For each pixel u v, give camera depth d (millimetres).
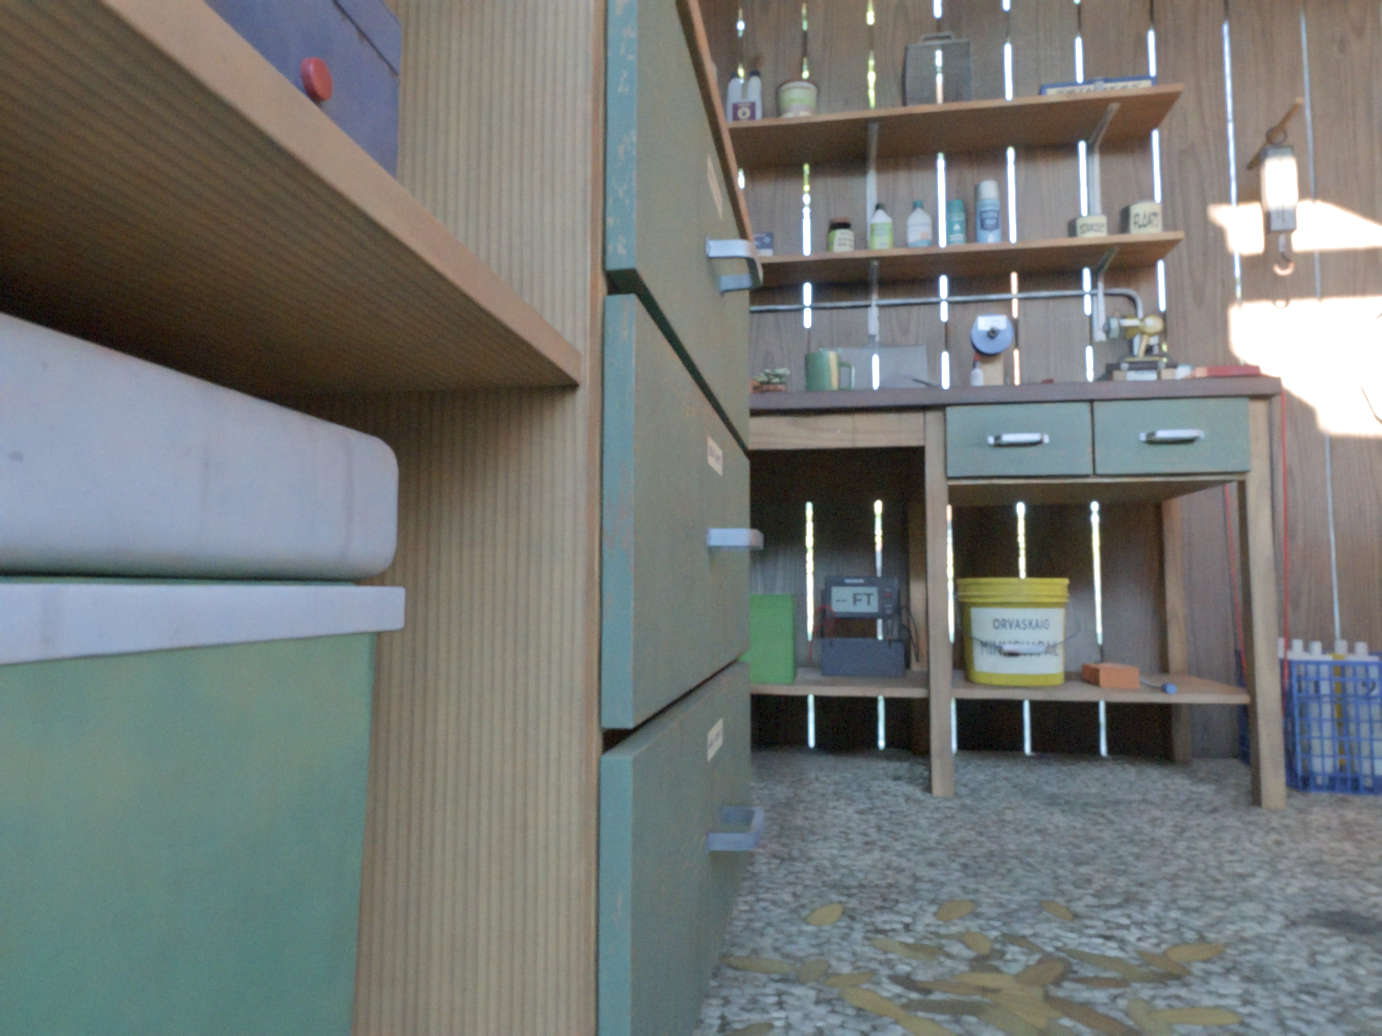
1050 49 2524
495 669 496
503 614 498
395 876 496
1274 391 1801
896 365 2525
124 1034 259
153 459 266
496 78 525
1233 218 2408
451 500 508
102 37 185
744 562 1126
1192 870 1384
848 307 2549
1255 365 1797
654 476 573
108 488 249
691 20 701
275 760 327
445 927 489
